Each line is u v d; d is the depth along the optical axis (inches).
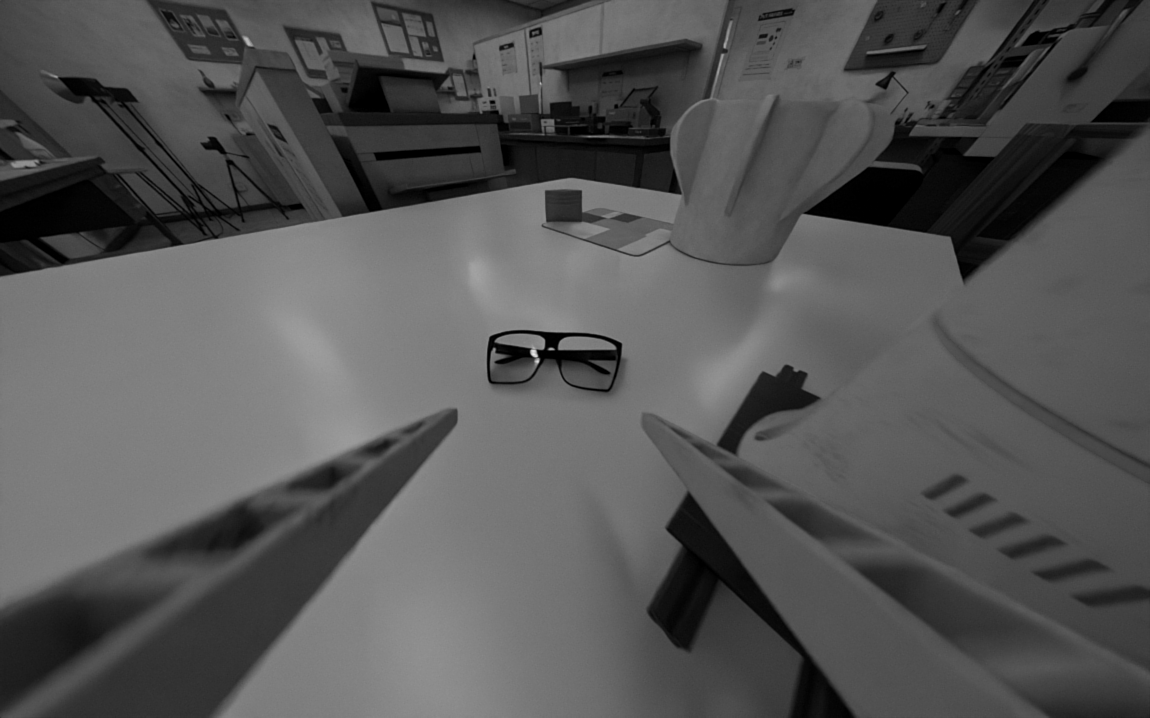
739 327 13.21
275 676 4.98
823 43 121.68
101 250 97.32
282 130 33.12
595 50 88.58
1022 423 2.66
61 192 64.92
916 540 3.55
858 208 34.94
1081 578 2.51
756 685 4.86
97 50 105.29
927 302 14.86
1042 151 29.80
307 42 137.45
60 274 18.52
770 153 14.33
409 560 6.28
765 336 12.65
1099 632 2.55
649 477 7.70
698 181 17.53
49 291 16.63
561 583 5.95
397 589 5.89
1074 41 47.22
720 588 5.86
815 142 13.78
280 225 129.65
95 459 8.24
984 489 2.93
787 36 127.81
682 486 7.50
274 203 143.35
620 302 15.11
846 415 4.62
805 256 19.94
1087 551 2.44
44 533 6.75
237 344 12.49
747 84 145.13
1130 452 2.17
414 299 15.54
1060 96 50.15
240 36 124.07
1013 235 61.62
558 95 106.08
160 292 16.42
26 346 12.49
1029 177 30.26
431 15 163.35
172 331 13.31
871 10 109.65
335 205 32.89
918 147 117.69
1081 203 2.63
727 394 10.00
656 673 4.97
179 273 18.50
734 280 17.06
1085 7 84.33
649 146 71.39
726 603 5.68
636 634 5.35
